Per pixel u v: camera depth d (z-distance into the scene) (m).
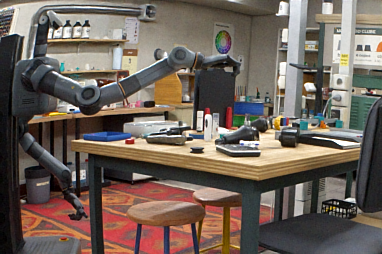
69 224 3.201
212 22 5.551
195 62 1.599
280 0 5.800
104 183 4.366
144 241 2.944
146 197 4.048
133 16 4.516
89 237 2.961
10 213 1.799
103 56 4.370
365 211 1.427
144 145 1.596
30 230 3.022
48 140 4.106
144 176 4.565
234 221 3.476
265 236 1.631
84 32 3.947
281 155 1.492
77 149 1.717
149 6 4.514
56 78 1.511
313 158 1.516
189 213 1.890
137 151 1.526
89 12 4.023
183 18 5.129
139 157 1.526
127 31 4.516
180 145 1.618
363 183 1.351
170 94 4.726
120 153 1.576
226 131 2.018
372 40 2.591
